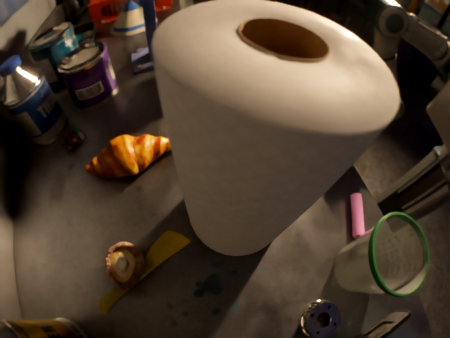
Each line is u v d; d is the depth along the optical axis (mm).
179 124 87
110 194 282
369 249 183
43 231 238
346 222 293
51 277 209
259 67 76
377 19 353
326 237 280
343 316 224
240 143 73
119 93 385
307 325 209
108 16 566
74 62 294
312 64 82
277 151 72
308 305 231
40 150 304
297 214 140
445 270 1078
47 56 298
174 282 236
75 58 301
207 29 90
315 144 67
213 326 213
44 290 197
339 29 112
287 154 72
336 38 103
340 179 330
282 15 110
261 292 239
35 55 284
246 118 63
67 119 341
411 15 326
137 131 341
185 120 80
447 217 1321
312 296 238
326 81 77
